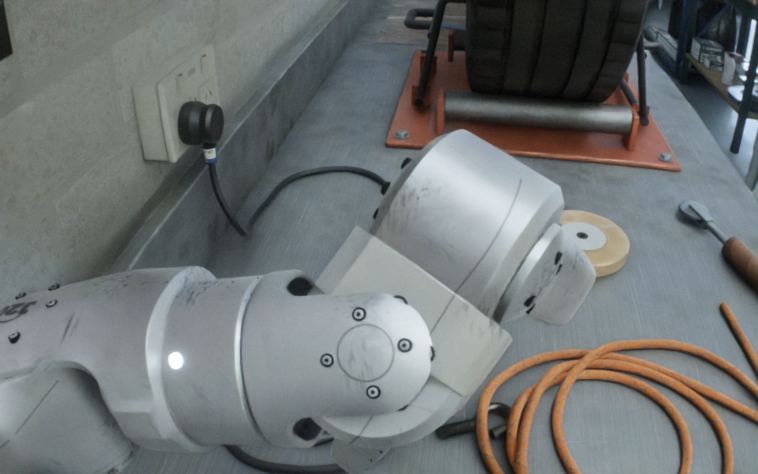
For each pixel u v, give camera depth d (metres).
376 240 0.184
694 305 0.542
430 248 0.178
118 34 0.487
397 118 0.880
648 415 0.438
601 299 0.556
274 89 0.779
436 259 0.178
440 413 0.175
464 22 1.363
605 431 0.429
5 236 0.369
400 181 0.183
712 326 0.516
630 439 0.420
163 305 0.197
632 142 0.785
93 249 0.485
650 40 0.855
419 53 1.137
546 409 0.451
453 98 0.805
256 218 0.674
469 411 0.454
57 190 0.429
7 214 0.370
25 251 0.393
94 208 0.481
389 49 1.186
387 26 1.330
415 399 0.176
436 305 0.177
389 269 0.182
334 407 0.176
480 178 0.179
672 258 0.606
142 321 0.191
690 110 0.951
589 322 0.531
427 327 0.176
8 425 0.188
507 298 0.181
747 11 2.539
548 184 0.184
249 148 0.708
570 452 0.416
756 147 2.060
